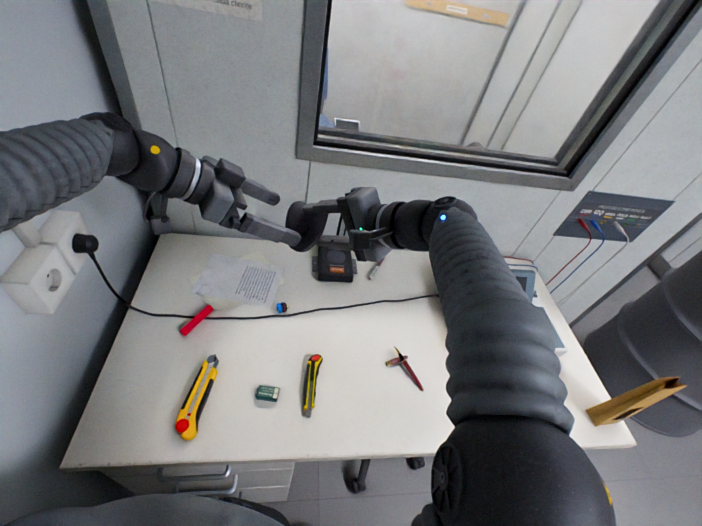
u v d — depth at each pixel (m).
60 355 0.677
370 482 1.319
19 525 0.431
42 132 0.314
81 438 0.632
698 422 1.559
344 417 0.742
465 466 0.186
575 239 1.189
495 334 0.232
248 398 0.732
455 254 0.330
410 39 2.110
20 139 0.289
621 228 1.113
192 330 0.814
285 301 0.917
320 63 0.710
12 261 0.545
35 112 0.573
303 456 0.677
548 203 1.056
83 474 0.784
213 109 0.770
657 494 1.483
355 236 0.439
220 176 0.480
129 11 0.630
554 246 1.208
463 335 0.247
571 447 0.184
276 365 0.793
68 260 0.618
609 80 0.864
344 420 0.737
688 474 1.568
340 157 0.875
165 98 0.746
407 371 0.842
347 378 0.803
